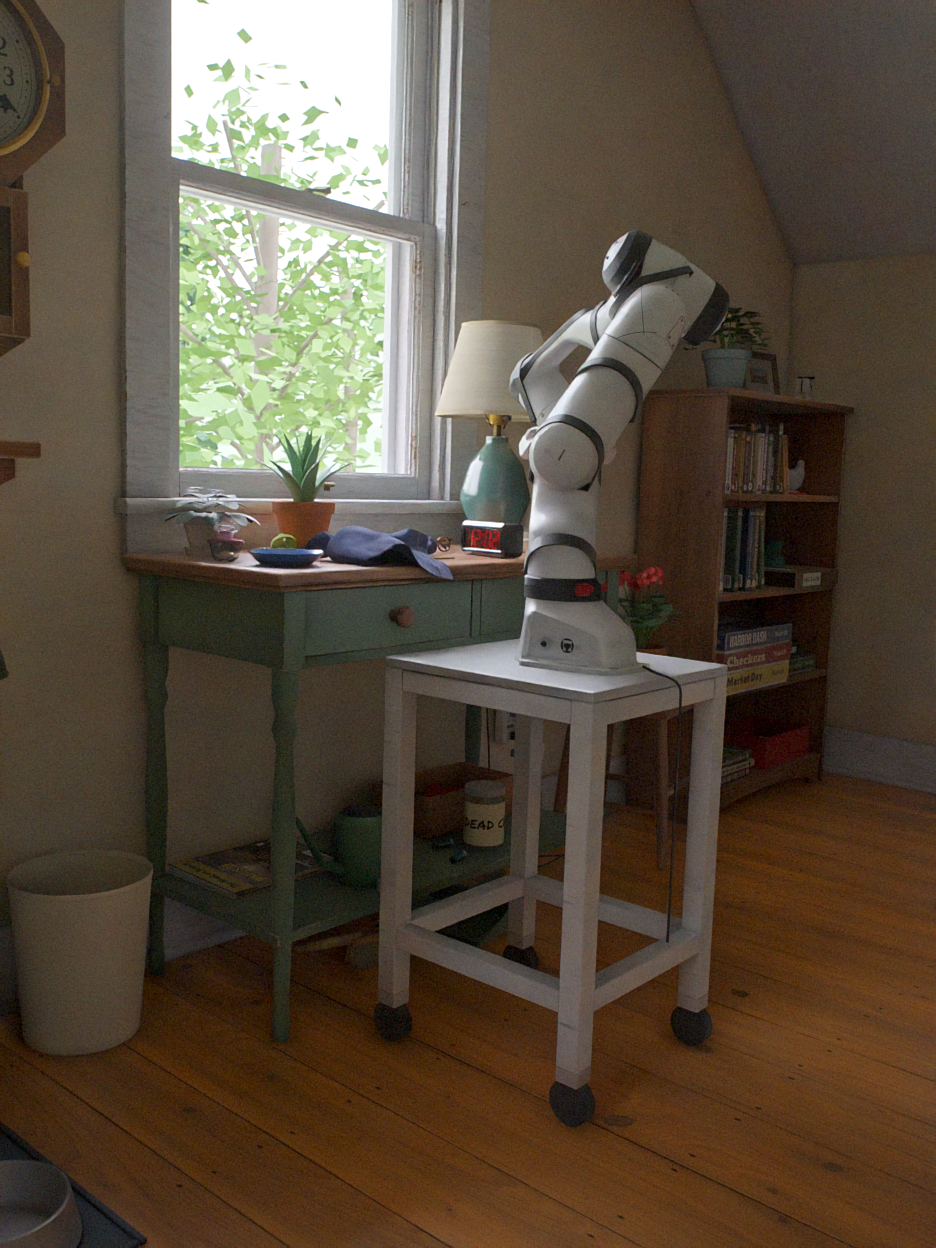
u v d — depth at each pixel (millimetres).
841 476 3725
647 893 2738
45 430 2003
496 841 2411
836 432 3725
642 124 3211
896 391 3751
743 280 3706
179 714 2271
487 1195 1565
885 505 3801
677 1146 1694
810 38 3251
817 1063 1953
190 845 2324
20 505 1984
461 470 2780
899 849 3138
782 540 3875
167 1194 1544
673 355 3449
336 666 2568
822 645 3807
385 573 1980
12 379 1950
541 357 2191
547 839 2503
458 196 2675
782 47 3313
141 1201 1528
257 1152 1647
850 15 3144
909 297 3702
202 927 2347
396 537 2156
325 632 1932
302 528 2220
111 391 2089
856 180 3560
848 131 3435
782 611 3893
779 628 3468
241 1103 1773
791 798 3618
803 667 3734
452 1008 2111
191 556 2087
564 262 3018
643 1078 1885
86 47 1986
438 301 2714
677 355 3465
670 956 1891
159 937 2201
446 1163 1635
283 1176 1592
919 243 3642
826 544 3774
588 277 3101
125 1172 1589
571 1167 1635
